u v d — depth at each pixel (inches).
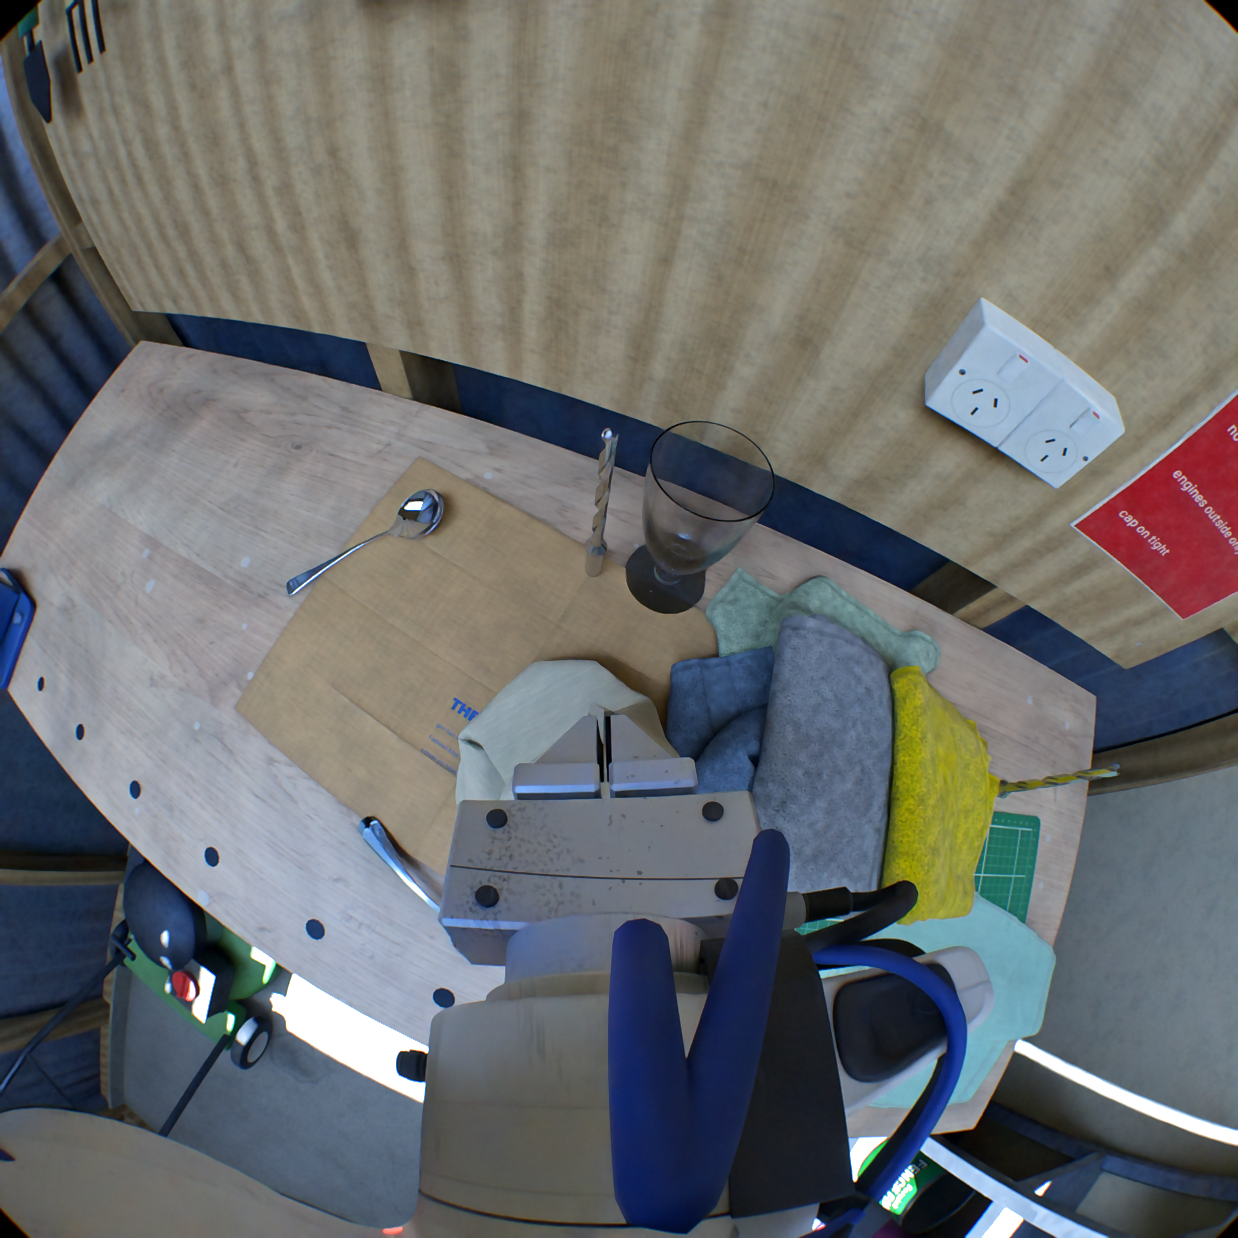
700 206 9.62
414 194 10.98
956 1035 2.72
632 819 5.70
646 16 5.32
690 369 14.62
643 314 13.30
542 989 3.70
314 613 16.93
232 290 16.19
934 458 13.59
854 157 7.09
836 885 13.16
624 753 6.87
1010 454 10.66
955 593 20.29
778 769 13.44
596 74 6.93
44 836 25.50
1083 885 27.56
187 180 10.03
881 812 14.24
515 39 6.20
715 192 9.14
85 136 5.70
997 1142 18.46
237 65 5.72
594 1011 3.07
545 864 5.23
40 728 13.66
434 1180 2.19
